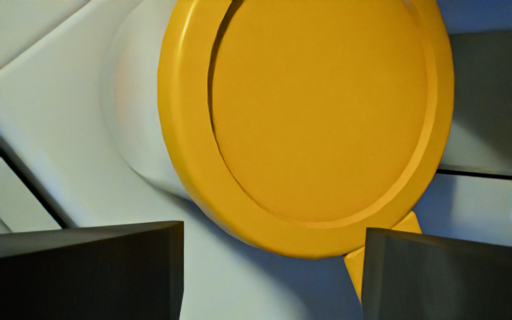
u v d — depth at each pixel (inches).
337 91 6.23
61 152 7.56
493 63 10.30
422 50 6.63
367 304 3.81
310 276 9.11
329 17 6.14
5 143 7.60
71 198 7.66
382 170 6.51
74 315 2.33
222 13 5.60
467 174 8.58
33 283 2.02
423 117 6.69
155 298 3.20
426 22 6.54
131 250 2.83
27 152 7.44
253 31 5.81
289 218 6.08
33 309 2.04
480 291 2.38
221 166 5.69
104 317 2.60
